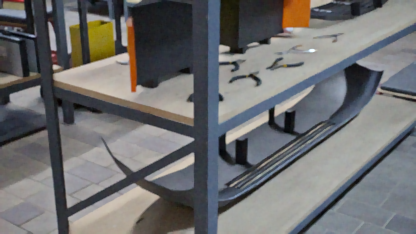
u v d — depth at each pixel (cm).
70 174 237.3
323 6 243.0
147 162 247.8
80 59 301.9
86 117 296.8
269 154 218.4
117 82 149.7
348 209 212.0
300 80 156.4
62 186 163.4
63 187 168.7
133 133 277.4
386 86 307.3
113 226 172.8
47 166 244.1
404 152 258.4
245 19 172.1
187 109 131.4
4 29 271.6
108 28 308.7
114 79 152.1
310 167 209.9
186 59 153.1
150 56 141.1
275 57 172.7
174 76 154.8
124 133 277.4
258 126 238.0
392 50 422.5
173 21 145.2
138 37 136.2
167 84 148.4
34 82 264.2
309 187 195.8
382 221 204.7
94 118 295.5
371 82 264.4
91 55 303.9
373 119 254.2
